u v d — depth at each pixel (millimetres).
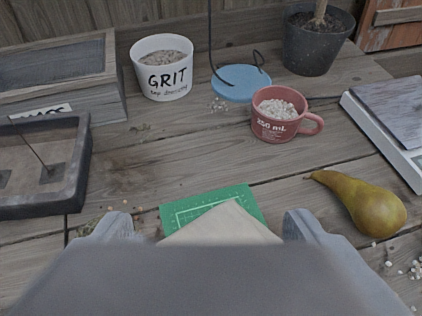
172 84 502
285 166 428
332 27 510
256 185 412
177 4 584
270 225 368
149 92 522
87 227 341
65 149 444
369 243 349
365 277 73
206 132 479
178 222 372
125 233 117
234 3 614
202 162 439
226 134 474
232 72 572
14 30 534
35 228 377
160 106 526
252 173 422
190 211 381
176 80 498
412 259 329
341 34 478
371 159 430
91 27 575
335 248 87
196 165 435
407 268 323
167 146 462
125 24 587
